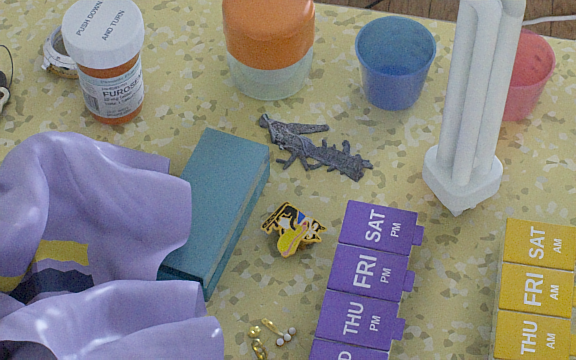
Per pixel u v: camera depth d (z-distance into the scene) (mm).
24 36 735
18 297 594
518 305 593
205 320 547
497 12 526
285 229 639
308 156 678
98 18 650
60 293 593
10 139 688
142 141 686
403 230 620
